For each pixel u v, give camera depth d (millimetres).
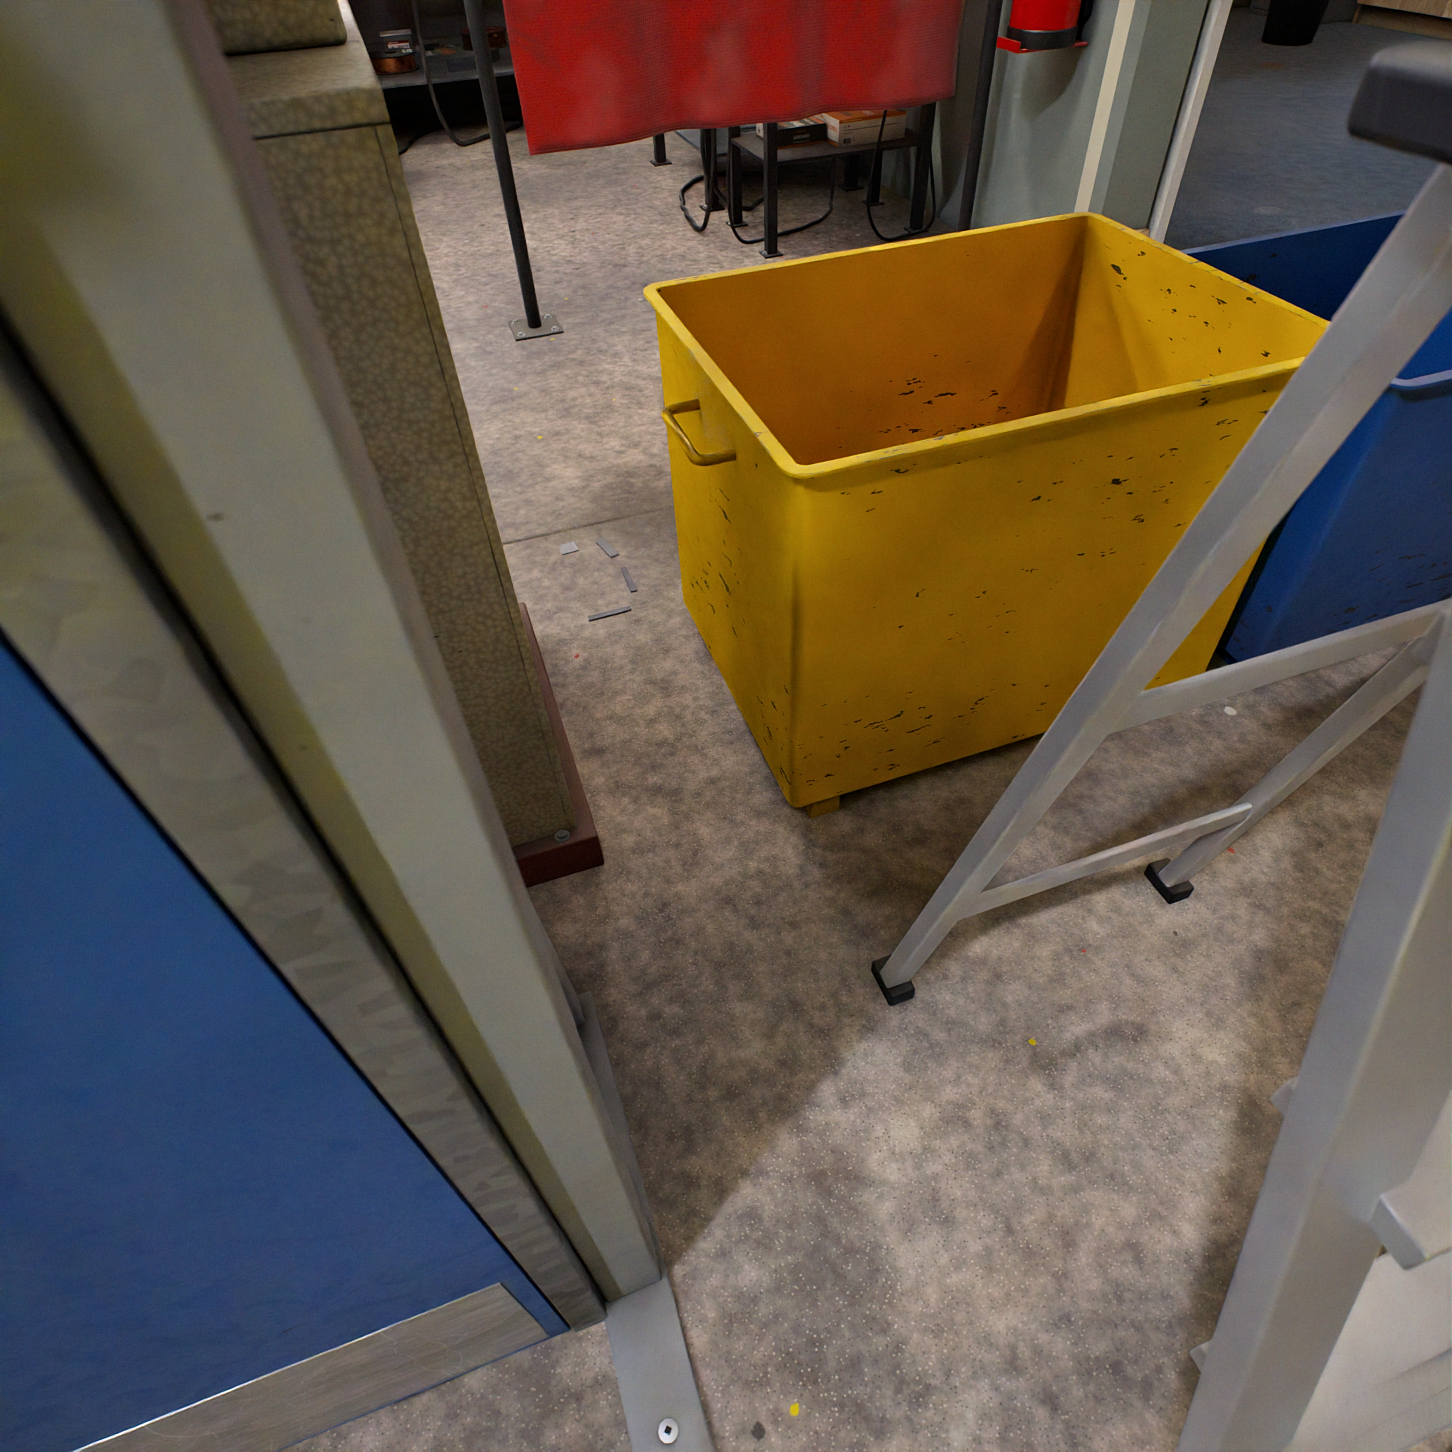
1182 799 1120
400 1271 529
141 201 161
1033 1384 714
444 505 719
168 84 152
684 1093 886
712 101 2040
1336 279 1307
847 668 935
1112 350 1188
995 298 1201
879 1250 784
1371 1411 514
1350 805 1104
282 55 605
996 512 855
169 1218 395
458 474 705
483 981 367
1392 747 1167
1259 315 966
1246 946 976
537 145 1964
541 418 1890
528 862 1028
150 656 211
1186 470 905
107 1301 429
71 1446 541
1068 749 526
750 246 2581
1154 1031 913
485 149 3446
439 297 2391
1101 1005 934
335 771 266
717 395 906
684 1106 877
